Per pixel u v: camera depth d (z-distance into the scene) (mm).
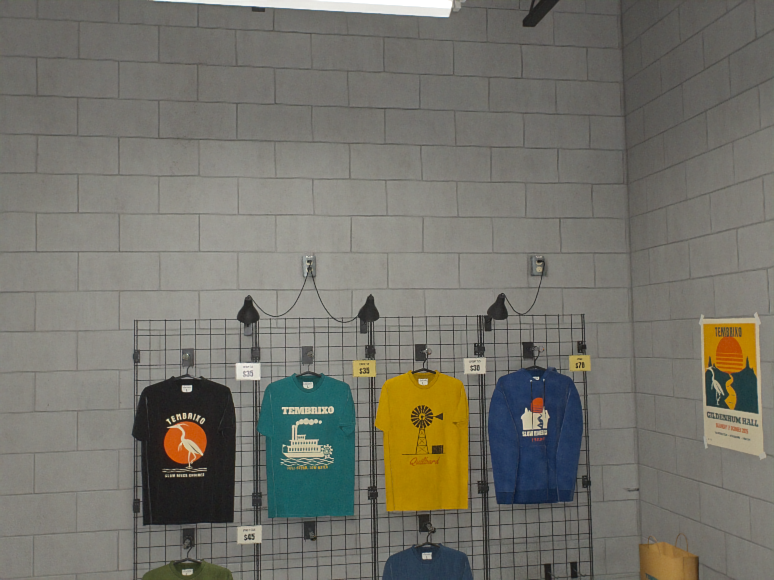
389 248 4527
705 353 4028
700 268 4069
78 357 4189
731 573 3835
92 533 4145
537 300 4666
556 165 4743
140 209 4295
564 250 4717
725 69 3853
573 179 4756
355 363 4385
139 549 4181
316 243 4454
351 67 4556
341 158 4511
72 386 4174
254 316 4091
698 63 4075
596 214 4768
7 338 4132
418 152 4595
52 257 4198
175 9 4398
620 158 4820
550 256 4698
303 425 4233
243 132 4421
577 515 4624
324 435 4249
